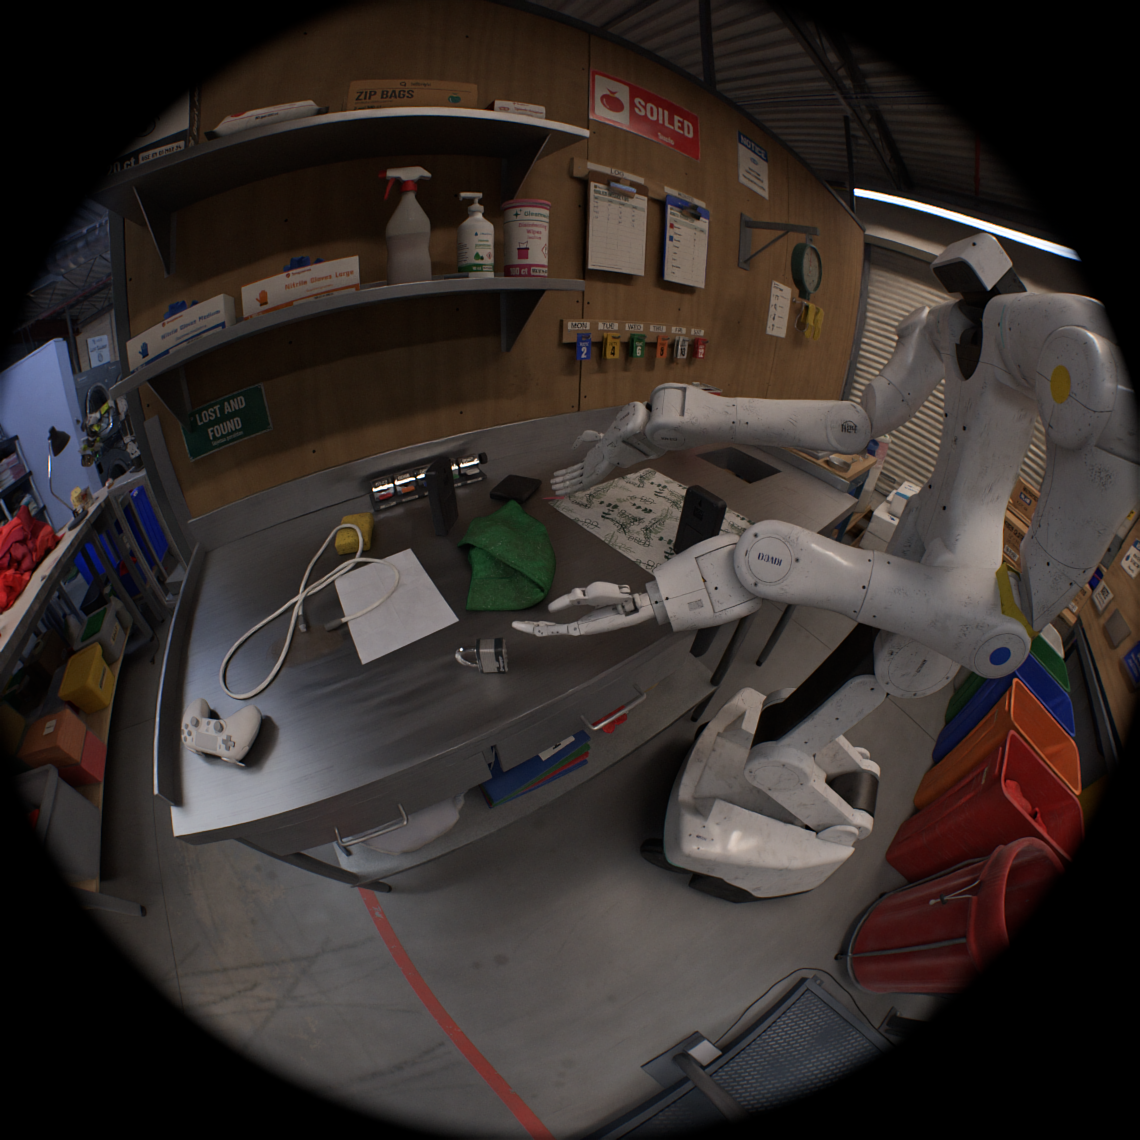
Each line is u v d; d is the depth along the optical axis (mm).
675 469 1072
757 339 1457
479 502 890
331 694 461
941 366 344
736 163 837
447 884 834
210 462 634
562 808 1071
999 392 175
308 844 375
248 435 668
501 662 492
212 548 716
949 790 625
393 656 526
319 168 394
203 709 364
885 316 2328
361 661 513
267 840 321
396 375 818
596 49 364
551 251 826
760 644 1628
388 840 699
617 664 532
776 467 1147
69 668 613
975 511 267
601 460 738
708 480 1025
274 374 640
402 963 576
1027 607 164
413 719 447
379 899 749
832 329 1797
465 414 980
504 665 497
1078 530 82
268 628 544
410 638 555
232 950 365
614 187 732
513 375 991
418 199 578
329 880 756
